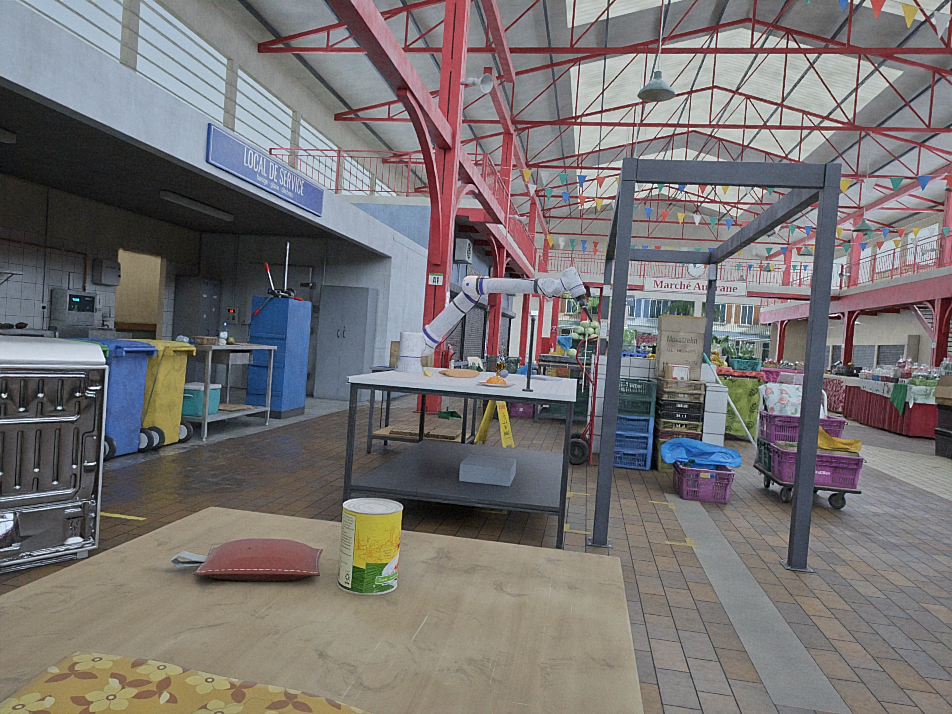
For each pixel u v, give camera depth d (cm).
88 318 868.3
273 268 1111.8
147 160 643.5
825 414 595.6
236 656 64.9
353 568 82.4
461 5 950.9
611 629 77.6
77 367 294.9
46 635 66.3
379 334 1092.6
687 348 661.0
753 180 367.2
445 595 84.1
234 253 1133.0
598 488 382.7
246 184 621.8
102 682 58.4
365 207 1574.5
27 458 283.0
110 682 58.5
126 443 527.1
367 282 1094.7
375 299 1083.1
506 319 3014.6
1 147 634.2
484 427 713.4
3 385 274.9
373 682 62.0
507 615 79.4
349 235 891.6
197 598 77.7
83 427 299.4
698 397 630.0
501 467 417.7
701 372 692.8
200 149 546.5
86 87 421.8
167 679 59.6
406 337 470.3
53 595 75.7
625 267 378.3
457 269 1790.1
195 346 618.6
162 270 1057.0
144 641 66.6
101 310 909.4
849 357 2655.8
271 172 660.8
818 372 362.2
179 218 1006.6
